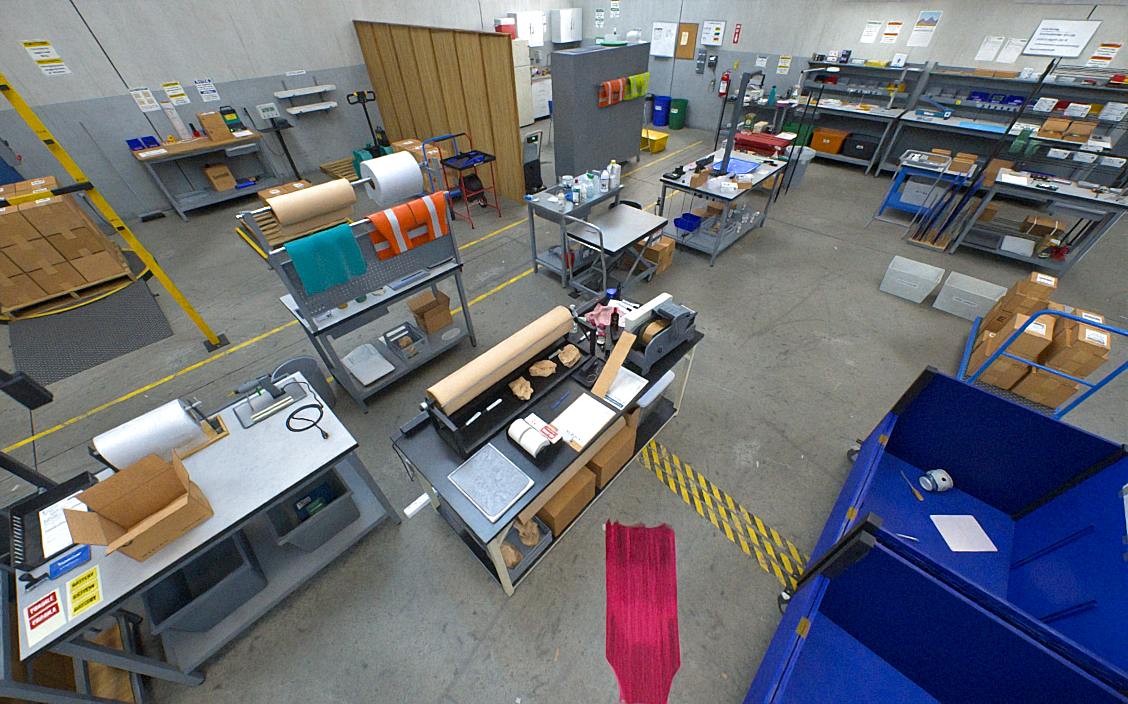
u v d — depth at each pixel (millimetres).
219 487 1837
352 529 2389
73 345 3891
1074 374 2829
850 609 1859
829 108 6904
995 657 1460
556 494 2352
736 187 4313
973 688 1602
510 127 5622
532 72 9605
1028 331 2908
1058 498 2127
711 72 8525
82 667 1718
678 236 5052
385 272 2848
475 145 6357
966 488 2462
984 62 5985
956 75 6063
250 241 5332
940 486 2419
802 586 2001
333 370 3386
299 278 2453
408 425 2075
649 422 3053
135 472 1637
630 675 2026
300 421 2109
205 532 1687
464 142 6511
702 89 8814
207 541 1666
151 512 1737
